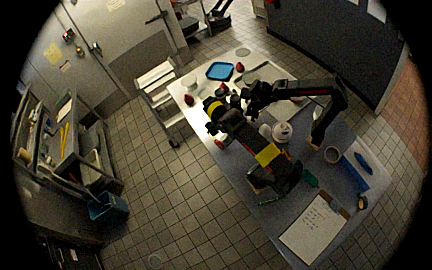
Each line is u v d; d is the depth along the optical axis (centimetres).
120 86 248.0
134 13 181.6
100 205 179.9
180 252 160.0
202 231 167.4
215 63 140.3
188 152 212.0
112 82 239.4
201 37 326.4
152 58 246.6
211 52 293.8
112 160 230.1
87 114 245.6
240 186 93.5
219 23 310.3
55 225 112.9
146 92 197.0
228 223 166.9
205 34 329.6
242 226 163.0
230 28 324.8
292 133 101.1
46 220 103.8
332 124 98.1
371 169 72.1
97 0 137.5
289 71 241.0
